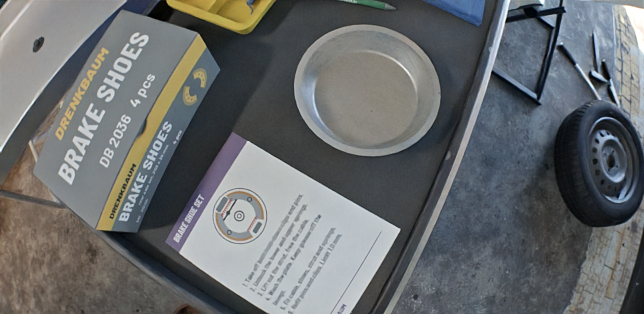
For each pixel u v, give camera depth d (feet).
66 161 0.914
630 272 3.929
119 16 1.048
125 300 3.901
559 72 4.772
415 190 1.181
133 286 3.958
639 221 4.140
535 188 4.306
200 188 1.177
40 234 4.069
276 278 1.106
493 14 1.355
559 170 4.128
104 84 0.979
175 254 1.121
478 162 4.395
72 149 0.924
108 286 3.936
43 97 1.961
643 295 3.777
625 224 4.144
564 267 4.021
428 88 1.156
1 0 3.656
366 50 1.256
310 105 1.168
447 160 1.180
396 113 1.200
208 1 1.367
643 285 3.826
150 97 0.965
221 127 1.233
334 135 1.175
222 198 1.169
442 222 4.208
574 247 4.086
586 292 3.904
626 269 3.949
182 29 1.023
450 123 1.240
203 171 1.194
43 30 2.361
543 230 4.168
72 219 4.157
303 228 1.148
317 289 1.098
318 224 1.151
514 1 2.934
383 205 1.169
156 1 1.273
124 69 0.991
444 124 1.239
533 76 4.730
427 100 1.153
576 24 5.055
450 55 1.310
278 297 1.090
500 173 4.358
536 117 4.563
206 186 1.179
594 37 4.924
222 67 1.292
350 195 1.177
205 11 1.255
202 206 1.162
